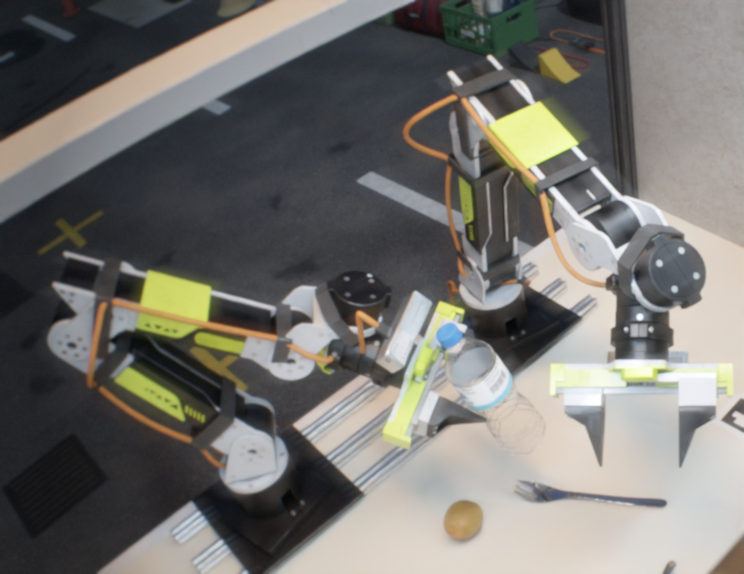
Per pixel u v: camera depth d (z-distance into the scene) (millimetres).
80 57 4943
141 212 3412
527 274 1426
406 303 929
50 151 286
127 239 3269
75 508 2252
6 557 2126
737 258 1440
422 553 1061
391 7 378
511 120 930
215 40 340
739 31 1200
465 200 1093
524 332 1281
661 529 1061
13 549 2146
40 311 2963
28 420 2530
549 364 1293
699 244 1476
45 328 2883
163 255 3155
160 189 3536
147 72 325
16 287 3106
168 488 2292
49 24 5599
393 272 2936
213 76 326
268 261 3054
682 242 821
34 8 6009
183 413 931
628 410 1213
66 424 2510
